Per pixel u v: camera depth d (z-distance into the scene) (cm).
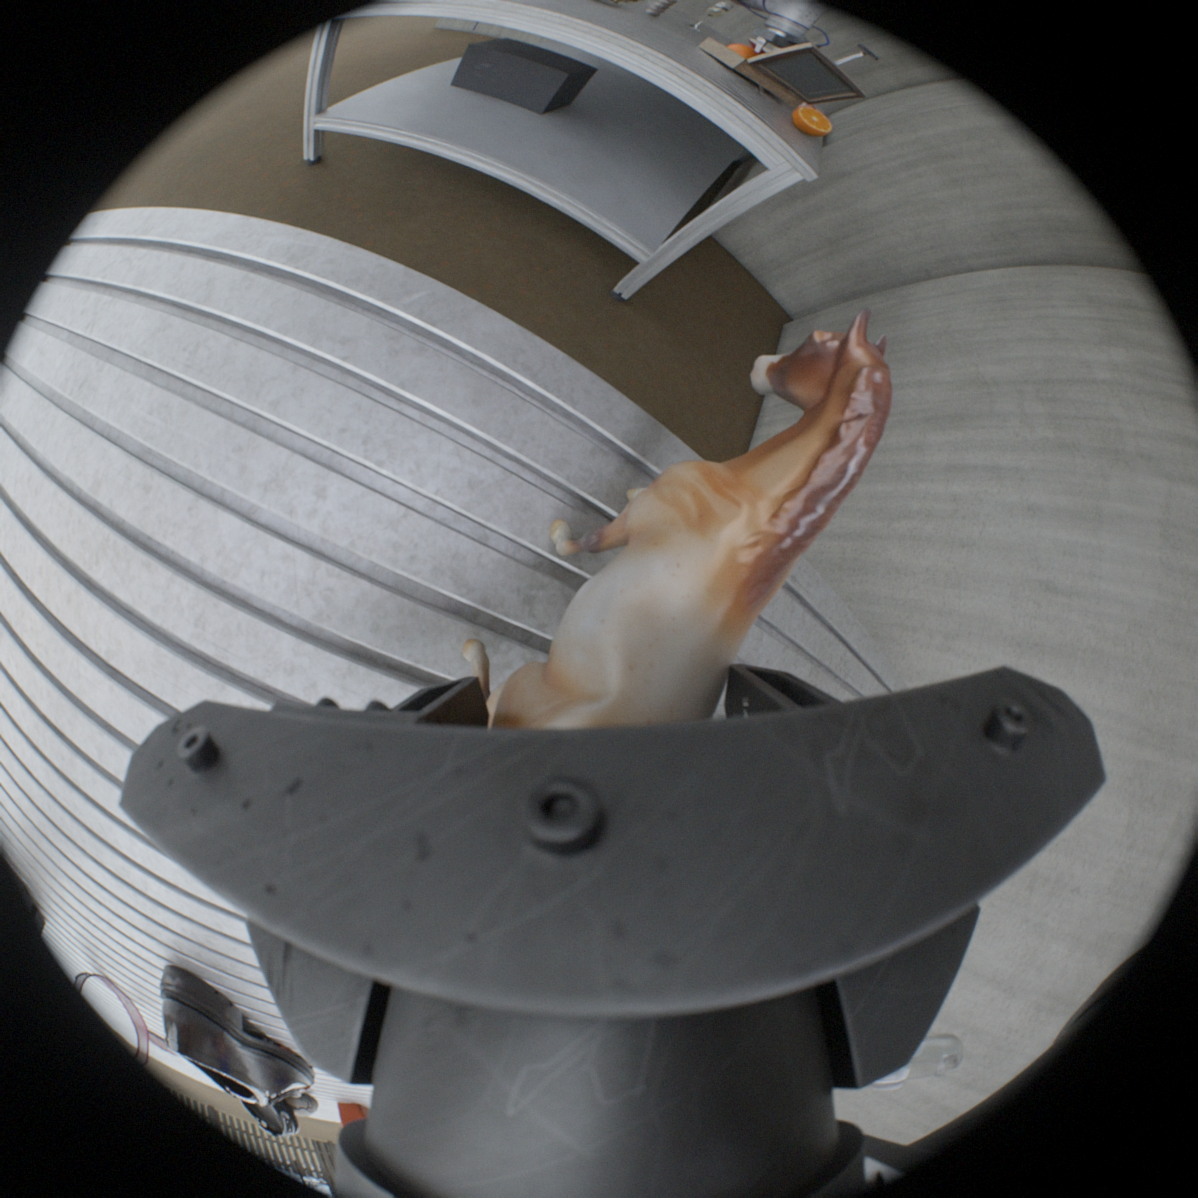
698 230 59.5
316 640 15.0
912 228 53.6
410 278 13.3
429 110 30.7
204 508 10.9
